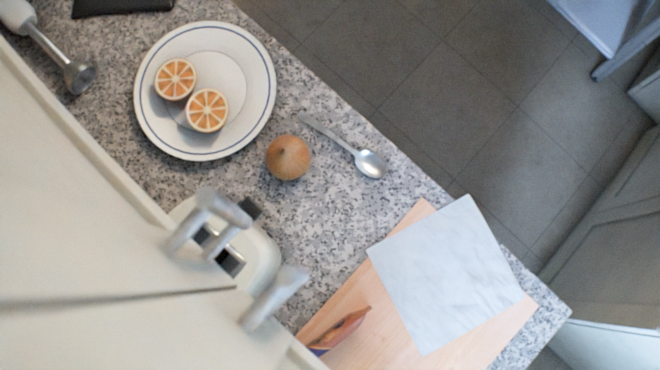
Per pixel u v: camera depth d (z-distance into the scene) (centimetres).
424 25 202.6
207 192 31.7
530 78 200.0
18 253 14.8
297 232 103.1
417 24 202.7
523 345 100.2
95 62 107.6
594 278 145.0
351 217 103.4
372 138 105.3
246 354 27.8
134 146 105.3
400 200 103.8
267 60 105.2
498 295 101.1
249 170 104.6
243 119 104.5
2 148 24.9
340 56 201.1
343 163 104.7
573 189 194.6
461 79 199.9
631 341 110.5
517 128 197.5
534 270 191.0
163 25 108.5
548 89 199.4
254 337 33.2
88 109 106.3
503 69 200.4
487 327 100.5
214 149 103.3
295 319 101.1
